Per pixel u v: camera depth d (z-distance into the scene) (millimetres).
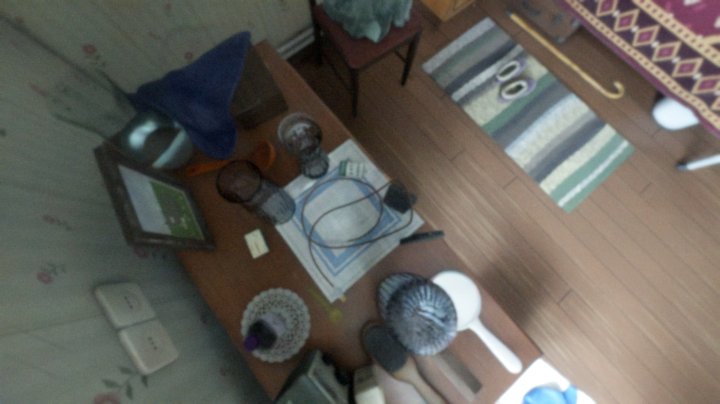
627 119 1612
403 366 503
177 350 488
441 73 1665
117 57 1050
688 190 1515
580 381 1296
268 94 573
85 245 483
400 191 460
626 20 1302
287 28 1460
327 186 600
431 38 1731
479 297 541
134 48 1064
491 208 1483
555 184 1510
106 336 403
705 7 1118
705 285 1400
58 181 533
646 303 1378
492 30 1740
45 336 336
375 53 1184
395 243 573
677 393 1287
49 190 498
